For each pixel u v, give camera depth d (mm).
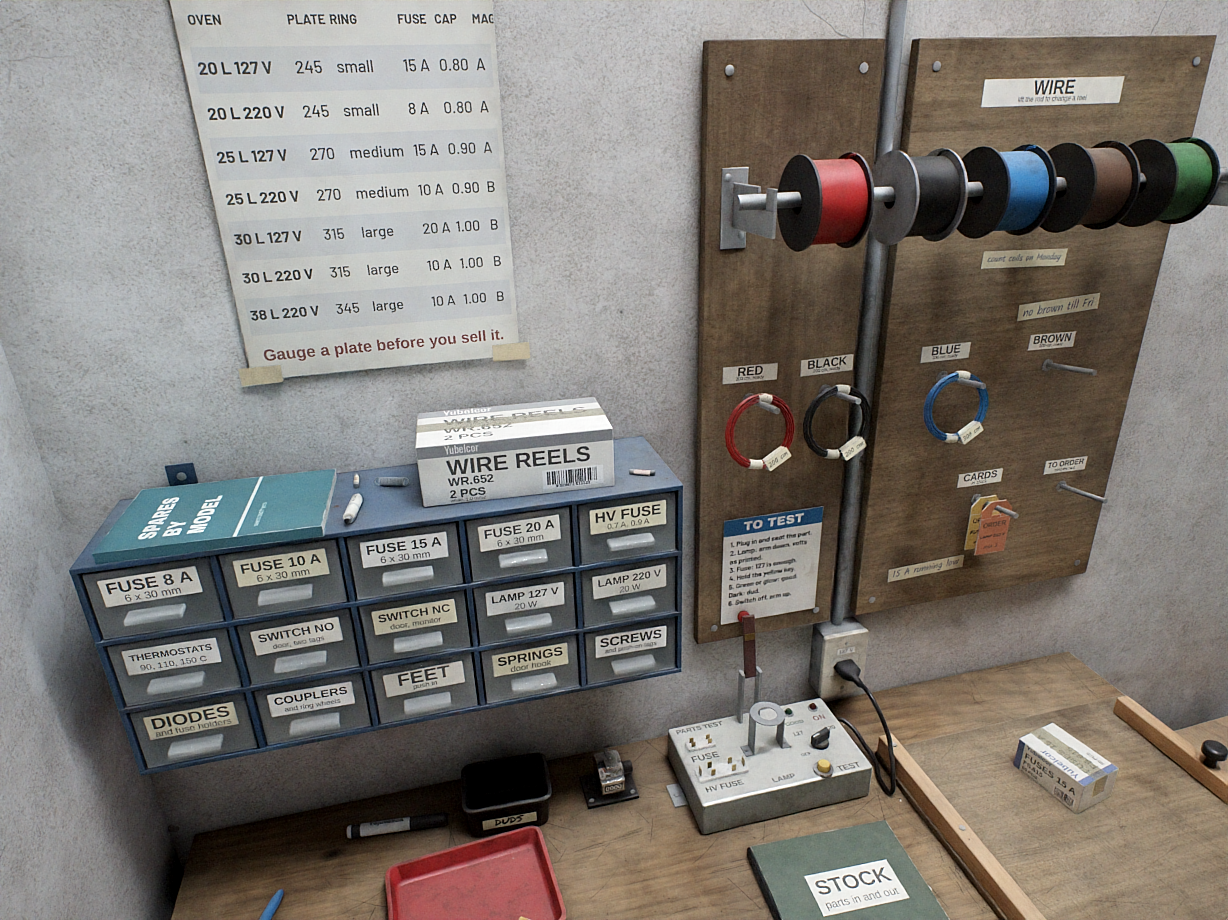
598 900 978
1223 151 1088
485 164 855
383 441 950
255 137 792
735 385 1012
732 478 1064
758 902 969
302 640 842
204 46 754
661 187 917
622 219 920
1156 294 1153
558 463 862
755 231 869
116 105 759
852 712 1271
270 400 899
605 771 1102
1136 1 974
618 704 1196
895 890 958
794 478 1089
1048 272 1064
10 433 806
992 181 878
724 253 941
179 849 1099
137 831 983
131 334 838
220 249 828
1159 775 1118
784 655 1241
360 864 1036
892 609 1261
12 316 804
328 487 877
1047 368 1123
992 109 956
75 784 845
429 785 1157
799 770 1089
